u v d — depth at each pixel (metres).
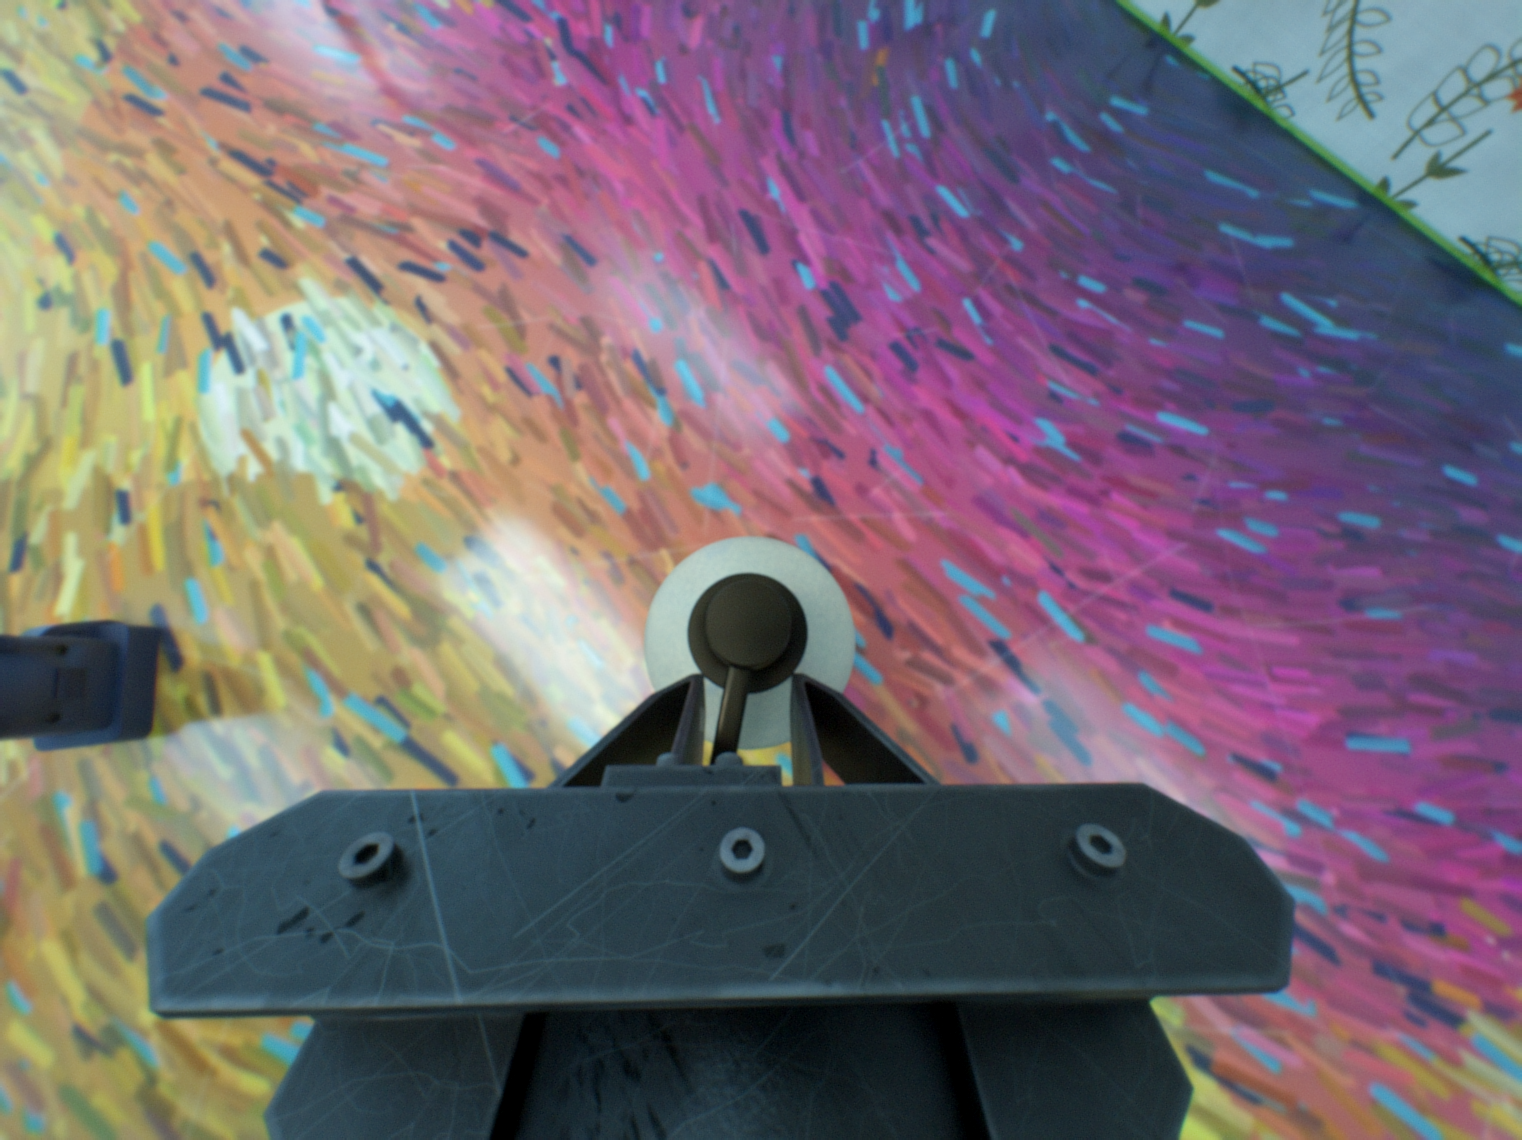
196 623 0.277
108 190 0.324
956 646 0.286
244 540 0.286
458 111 0.341
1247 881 0.053
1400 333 0.330
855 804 0.060
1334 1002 0.259
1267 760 0.279
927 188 0.340
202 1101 0.238
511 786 0.267
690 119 0.345
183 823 0.259
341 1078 0.063
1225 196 0.346
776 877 0.053
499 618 0.282
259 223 0.322
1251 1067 0.253
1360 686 0.288
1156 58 0.365
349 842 0.055
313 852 0.054
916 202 0.338
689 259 0.326
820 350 0.317
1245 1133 0.247
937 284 0.327
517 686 0.276
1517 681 0.291
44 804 0.259
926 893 0.052
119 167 0.327
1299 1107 0.250
